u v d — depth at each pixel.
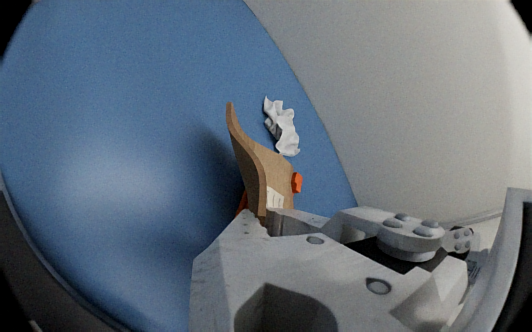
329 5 0.218
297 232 0.077
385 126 0.314
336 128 0.375
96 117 0.092
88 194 0.081
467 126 0.202
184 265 0.126
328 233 0.059
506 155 0.145
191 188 0.149
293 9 0.249
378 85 0.273
